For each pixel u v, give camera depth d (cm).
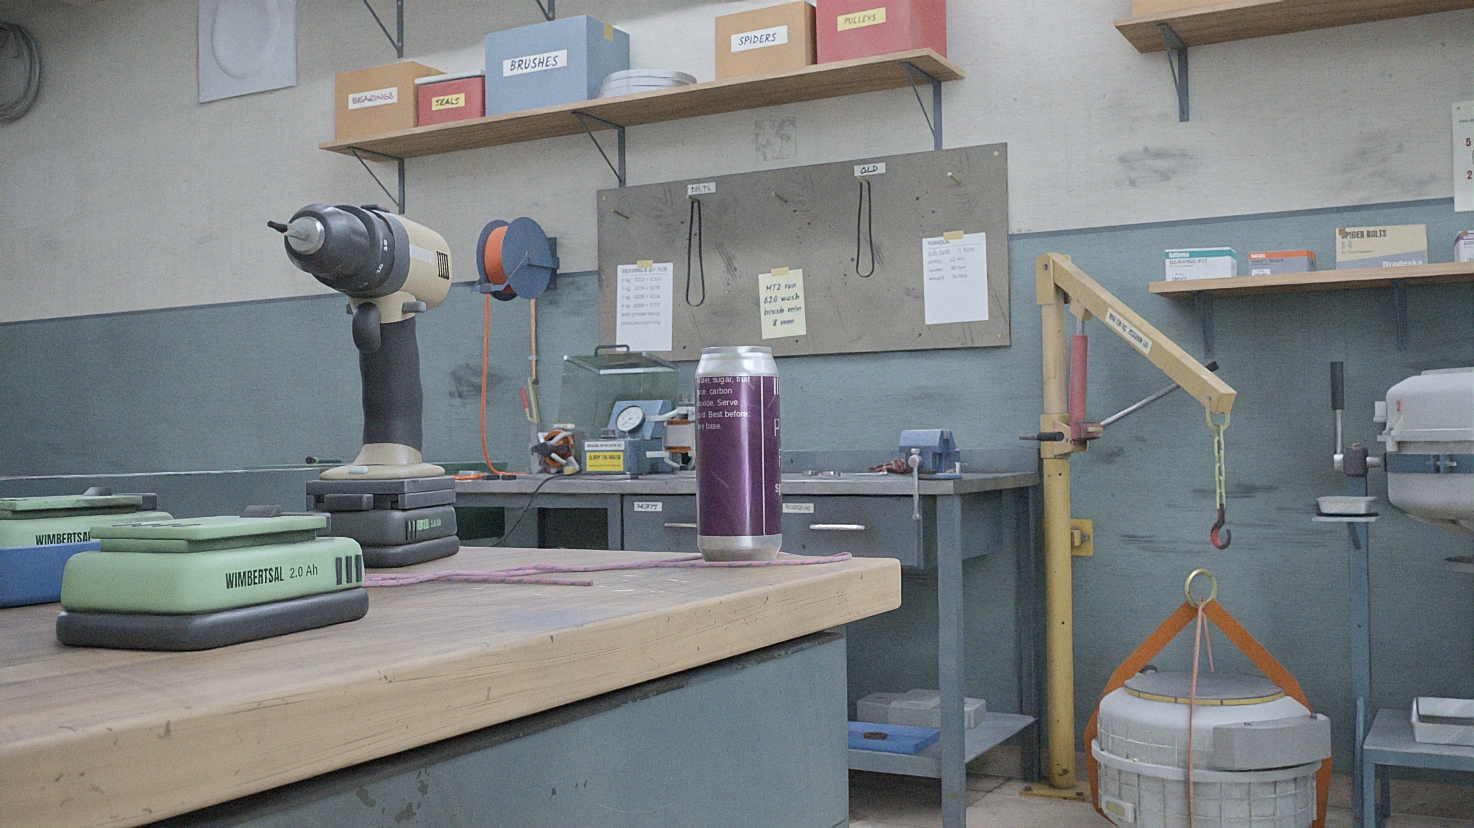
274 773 44.2
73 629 54.0
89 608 54.1
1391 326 354.4
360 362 94.7
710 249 447.1
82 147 596.1
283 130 539.5
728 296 443.8
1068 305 393.9
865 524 346.7
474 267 494.3
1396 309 353.2
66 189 600.5
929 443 330.6
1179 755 307.7
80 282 595.5
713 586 74.2
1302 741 302.4
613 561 91.2
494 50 457.2
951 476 336.9
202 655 51.7
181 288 565.6
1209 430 375.3
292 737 44.9
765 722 75.9
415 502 91.4
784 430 435.7
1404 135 353.4
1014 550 400.5
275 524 57.8
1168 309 380.8
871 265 420.7
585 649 59.3
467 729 52.6
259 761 43.7
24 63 615.6
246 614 54.7
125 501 79.9
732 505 85.5
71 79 600.1
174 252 567.8
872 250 415.6
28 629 60.0
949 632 336.9
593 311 470.1
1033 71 399.4
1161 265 381.8
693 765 69.2
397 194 511.7
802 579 78.0
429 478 94.1
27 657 51.7
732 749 72.7
